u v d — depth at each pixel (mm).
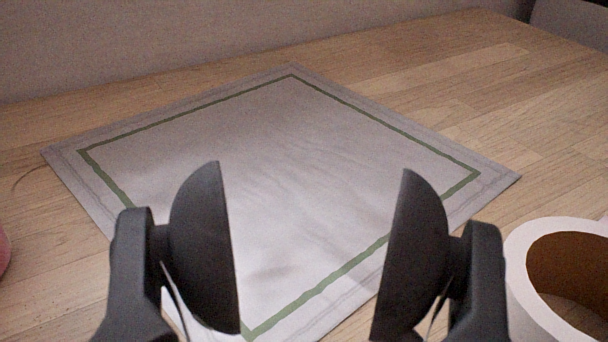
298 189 368
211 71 534
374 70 550
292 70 539
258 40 590
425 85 523
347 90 505
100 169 380
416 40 629
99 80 511
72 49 479
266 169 388
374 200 360
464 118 467
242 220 338
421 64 567
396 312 92
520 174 393
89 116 448
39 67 472
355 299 286
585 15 719
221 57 575
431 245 92
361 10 652
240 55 572
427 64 568
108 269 300
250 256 311
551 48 622
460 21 695
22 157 392
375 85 519
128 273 86
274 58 568
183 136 423
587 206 365
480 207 359
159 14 507
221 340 261
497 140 437
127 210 102
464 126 455
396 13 690
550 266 280
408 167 396
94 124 437
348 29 658
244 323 270
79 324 267
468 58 587
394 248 89
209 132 430
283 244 320
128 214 100
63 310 274
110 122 440
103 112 454
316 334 266
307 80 521
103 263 304
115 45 500
